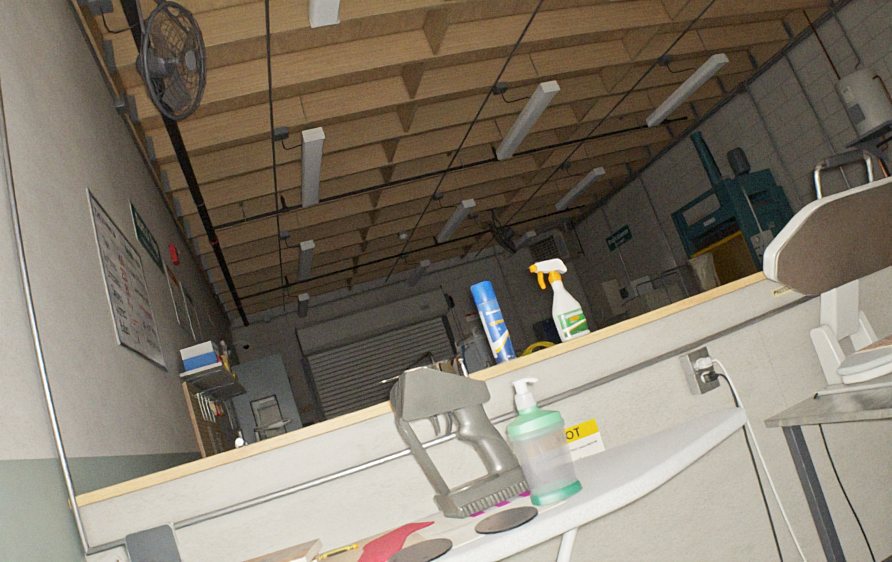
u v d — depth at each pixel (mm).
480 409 1135
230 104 4611
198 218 6279
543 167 7917
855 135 5826
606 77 6124
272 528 1373
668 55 5661
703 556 1553
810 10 5842
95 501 1295
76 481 1378
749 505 1615
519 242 10214
